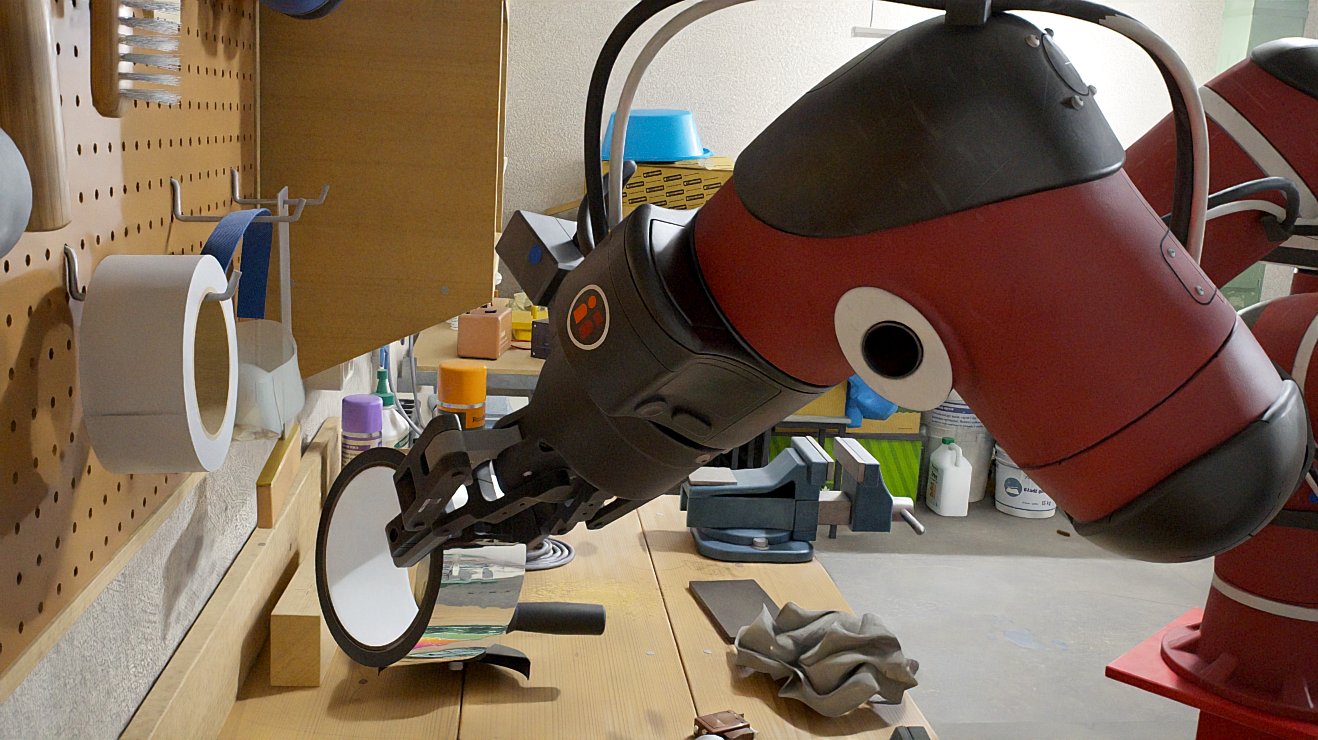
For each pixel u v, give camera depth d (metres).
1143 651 1.259
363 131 1.126
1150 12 5.422
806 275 0.400
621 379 0.428
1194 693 1.168
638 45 5.221
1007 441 0.408
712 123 5.318
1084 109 0.377
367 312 1.158
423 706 1.117
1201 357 0.375
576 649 1.256
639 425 0.465
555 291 0.528
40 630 0.629
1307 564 1.141
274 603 1.272
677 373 0.422
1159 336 0.373
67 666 0.743
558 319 0.445
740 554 1.534
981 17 0.375
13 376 0.582
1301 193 0.712
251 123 1.072
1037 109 0.366
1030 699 3.282
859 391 4.322
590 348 0.431
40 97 0.500
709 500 1.558
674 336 0.410
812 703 1.129
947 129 0.364
